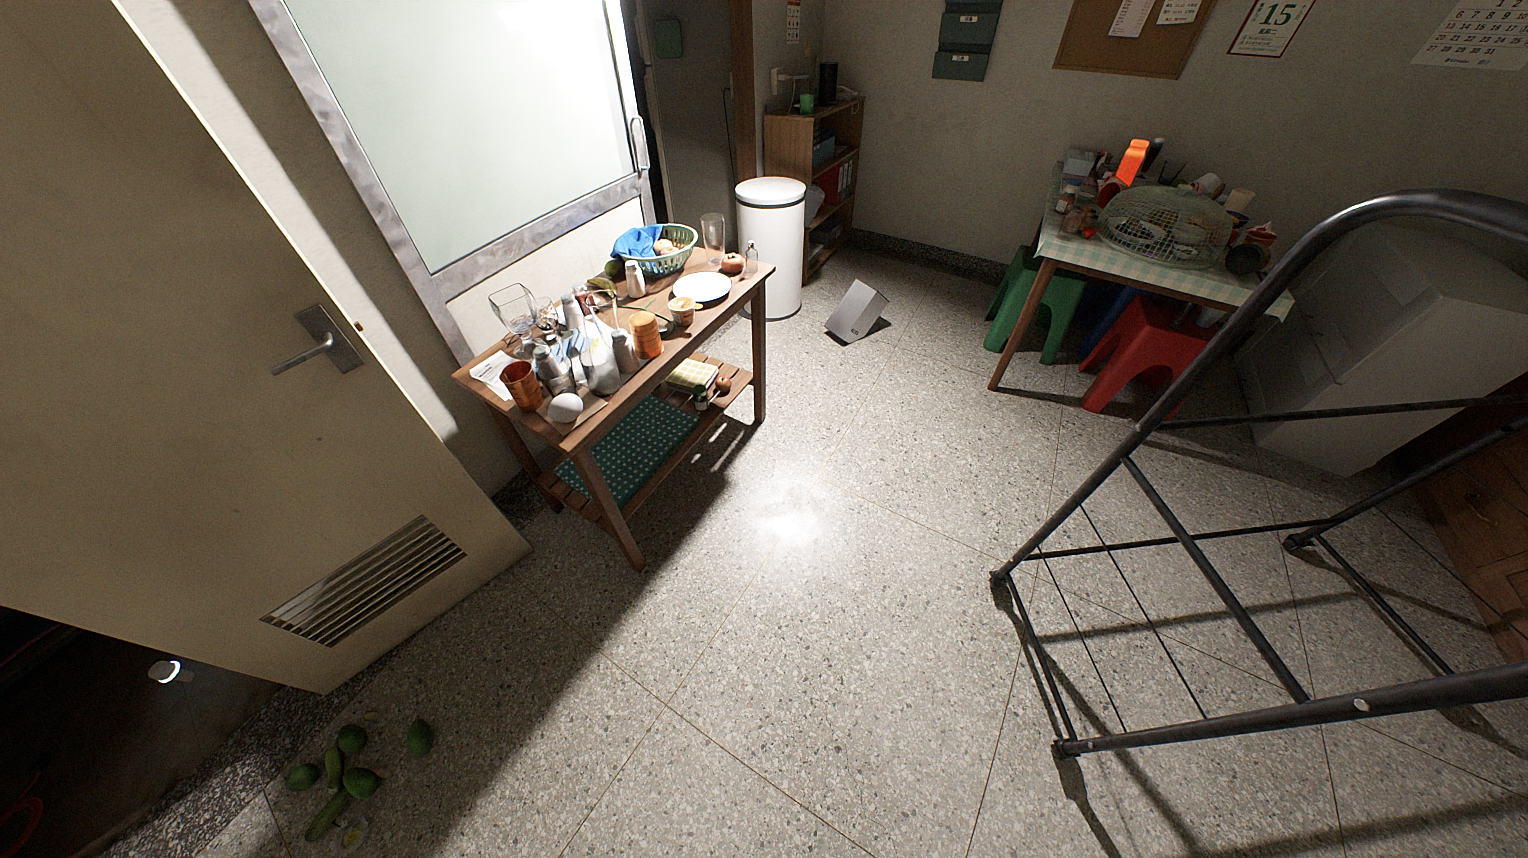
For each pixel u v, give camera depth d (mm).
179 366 618
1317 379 1336
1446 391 1076
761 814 951
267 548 861
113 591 682
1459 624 989
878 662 1180
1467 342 993
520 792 1008
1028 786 923
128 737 1092
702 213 2782
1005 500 1502
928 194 2517
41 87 396
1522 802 721
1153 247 1288
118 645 1306
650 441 1527
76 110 423
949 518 1479
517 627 1329
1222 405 1703
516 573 1465
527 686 1200
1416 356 1083
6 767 1025
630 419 1606
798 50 2101
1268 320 1737
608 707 1152
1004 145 2107
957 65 1957
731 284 1265
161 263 546
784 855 889
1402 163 1287
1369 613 1054
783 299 2295
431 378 1218
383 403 903
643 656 1250
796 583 1376
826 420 1854
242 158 698
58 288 481
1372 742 852
